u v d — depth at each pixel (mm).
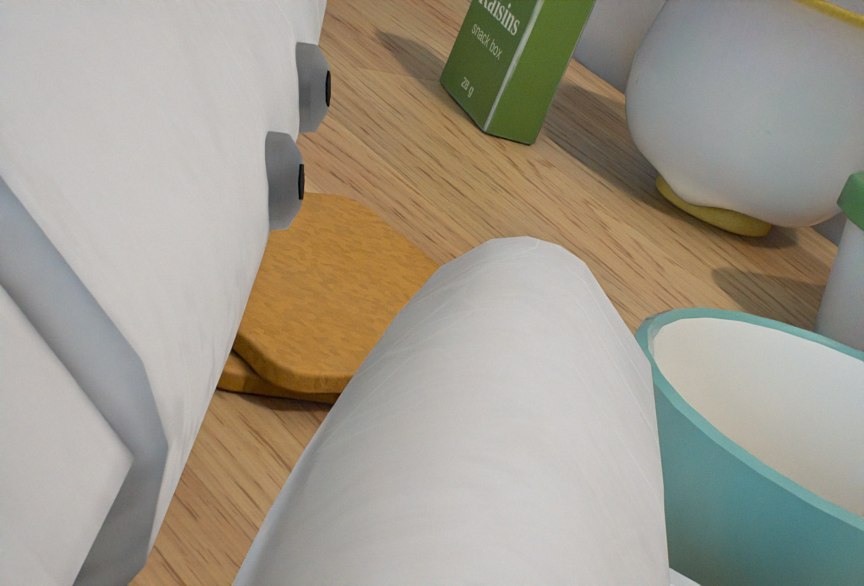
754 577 355
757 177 685
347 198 556
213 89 52
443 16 836
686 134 688
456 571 55
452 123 705
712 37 683
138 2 51
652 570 65
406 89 720
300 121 60
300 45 60
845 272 625
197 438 427
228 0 56
